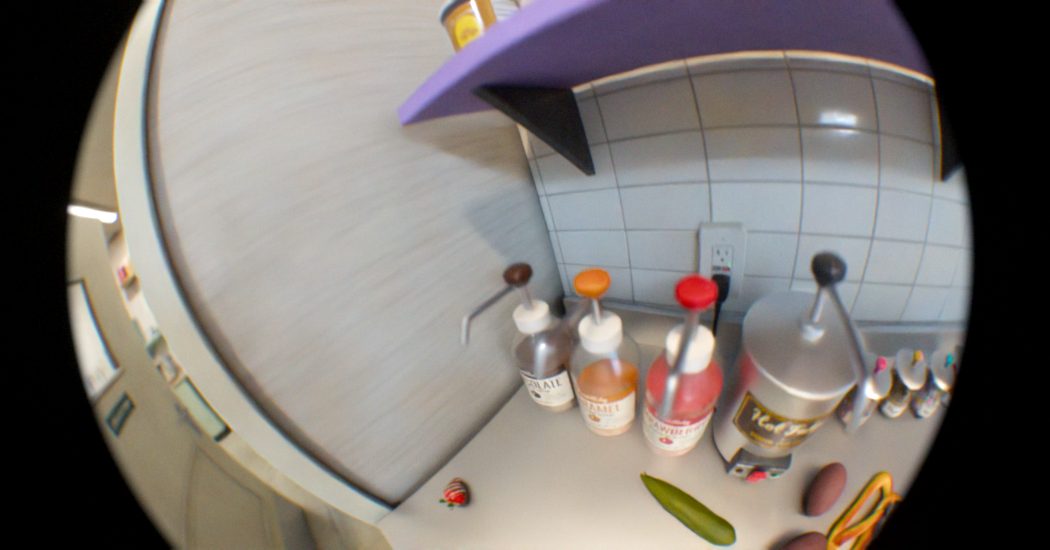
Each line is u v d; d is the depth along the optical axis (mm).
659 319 439
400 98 303
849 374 82
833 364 101
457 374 401
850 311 182
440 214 371
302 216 229
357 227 282
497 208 454
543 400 398
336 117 242
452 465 351
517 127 481
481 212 428
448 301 388
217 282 149
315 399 231
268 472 915
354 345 279
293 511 612
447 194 378
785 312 182
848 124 112
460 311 405
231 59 110
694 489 200
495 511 261
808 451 132
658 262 428
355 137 266
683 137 305
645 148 351
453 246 391
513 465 334
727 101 236
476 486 307
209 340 134
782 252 264
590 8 106
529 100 283
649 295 470
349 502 216
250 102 152
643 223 414
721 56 206
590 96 362
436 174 361
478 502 279
